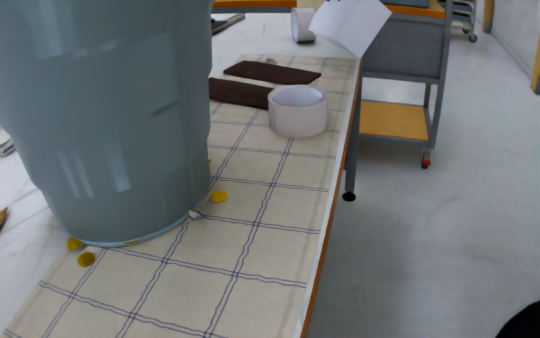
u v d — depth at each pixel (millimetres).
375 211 1620
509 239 1416
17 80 279
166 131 372
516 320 465
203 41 373
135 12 280
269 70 841
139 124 347
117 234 412
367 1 718
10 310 344
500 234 1446
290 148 582
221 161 561
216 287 378
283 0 1574
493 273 1286
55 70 278
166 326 340
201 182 469
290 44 1016
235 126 646
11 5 231
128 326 339
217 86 779
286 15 1317
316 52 951
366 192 1727
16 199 511
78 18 256
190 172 436
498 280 1255
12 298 359
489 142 2035
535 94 2622
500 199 1626
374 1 722
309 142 594
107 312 352
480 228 1487
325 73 826
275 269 395
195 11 331
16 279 382
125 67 304
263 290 373
